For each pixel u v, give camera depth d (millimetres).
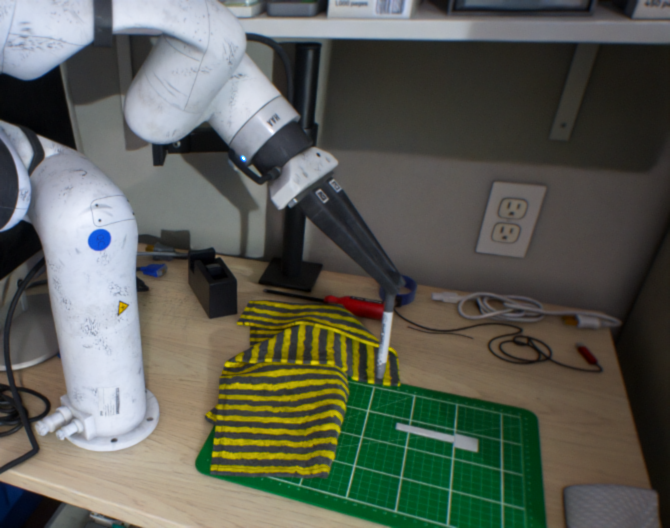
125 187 1165
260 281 1037
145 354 888
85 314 635
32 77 535
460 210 948
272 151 633
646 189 838
